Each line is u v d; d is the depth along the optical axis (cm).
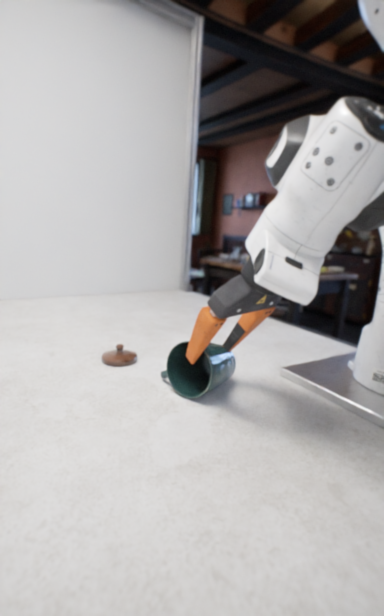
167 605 25.7
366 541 31.8
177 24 123.5
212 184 695.0
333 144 33.2
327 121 34.3
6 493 34.7
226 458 41.3
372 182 34.0
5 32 101.2
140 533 30.8
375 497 36.6
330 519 33.4
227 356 57.3
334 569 29.1
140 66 120.0
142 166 127.7
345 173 33.4
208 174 683.4
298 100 416.1
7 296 114.5
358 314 418.3
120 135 121.5
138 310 108.5
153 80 123.1
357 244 462.3
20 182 109.4
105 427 46.3
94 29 111.2
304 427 48.6
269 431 47.2
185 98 130.4
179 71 127.1
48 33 105.7
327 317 461.8
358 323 425.4
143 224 132.6
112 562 28.3
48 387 56.5
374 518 34.1
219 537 30.8
